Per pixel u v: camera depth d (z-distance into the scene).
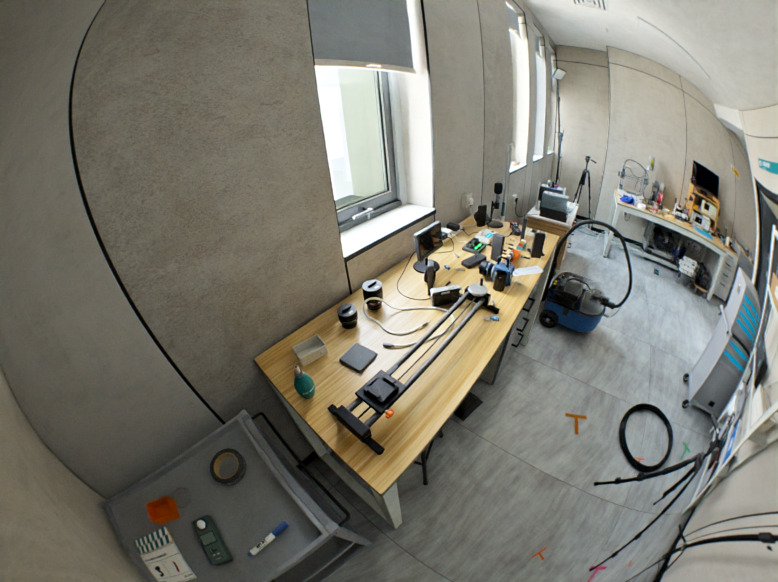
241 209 0.674
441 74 1.072
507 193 2.241
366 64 0.844
